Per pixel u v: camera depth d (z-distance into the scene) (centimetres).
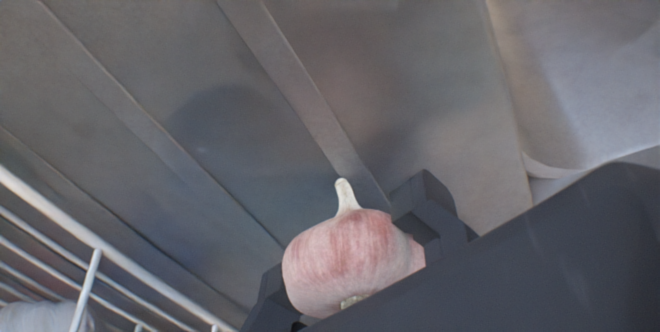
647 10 24.4
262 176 19.4
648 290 6.6
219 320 25.2
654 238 6.9
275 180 19.6
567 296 7.9
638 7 24.9
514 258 9.3
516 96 23.9
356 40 14.5
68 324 21.3
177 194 20.4
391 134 17.6
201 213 21.5
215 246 23.6
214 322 24.9
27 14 13.5
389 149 18.2
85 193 20.3
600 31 25.2
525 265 9.0
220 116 17.0
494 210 21.1
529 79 25.2
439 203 14.7
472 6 13.5
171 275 26.0
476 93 16.0
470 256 10.3
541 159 20.7
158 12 13.8
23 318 20.9
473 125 17.2
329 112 16.6
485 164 18.8
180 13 13.8
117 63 15.2
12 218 18.1
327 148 17.9
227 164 18.9
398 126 17.3
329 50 14.8
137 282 26.8
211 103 16.5
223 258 24.4
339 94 16.2
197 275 25.9
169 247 23.7
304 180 19.6
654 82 21.5
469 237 11.9
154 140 17.7
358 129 17.4
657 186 7.6
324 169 19.1
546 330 7.8
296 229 22.3
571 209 8.9
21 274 22.1
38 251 24.2
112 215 21.5
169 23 14.1
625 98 21.8
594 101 22.6
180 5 13.6
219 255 24.2
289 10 13.8
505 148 18.1
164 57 15.0
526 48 27.1
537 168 20.7
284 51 14.7
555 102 23.7
